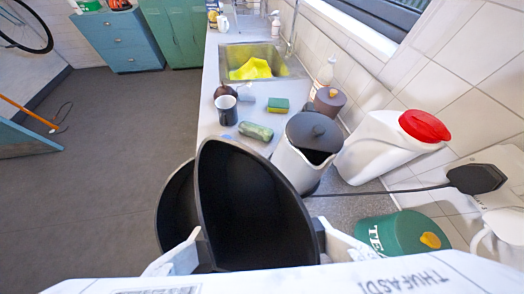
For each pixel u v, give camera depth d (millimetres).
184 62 2329
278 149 323
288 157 286
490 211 199
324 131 244
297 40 872
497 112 217
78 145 1542
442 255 56
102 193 1263
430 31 291
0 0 1585
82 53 2280
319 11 640
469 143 254
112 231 1102
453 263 52
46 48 1848
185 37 2047
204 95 665
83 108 1876
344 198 416
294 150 262
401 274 51
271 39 1063
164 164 1443
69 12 1862
